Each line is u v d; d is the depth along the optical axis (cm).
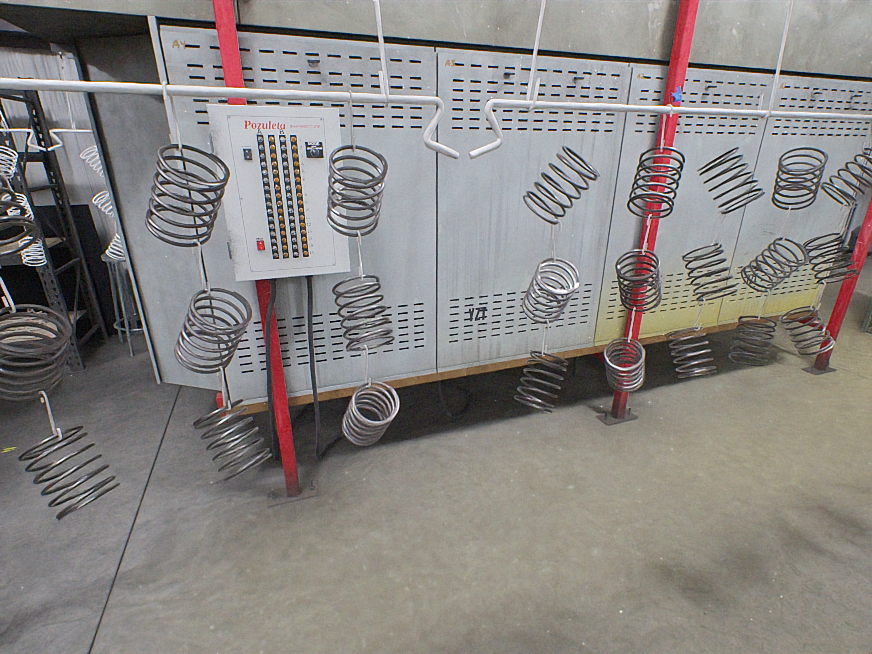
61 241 333.2
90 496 207.6
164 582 166.6
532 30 180.3
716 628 151.3
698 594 162.8
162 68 142.5
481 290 211.2
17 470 224.2
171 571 171.0
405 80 168.4
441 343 213.7
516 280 216.1
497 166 192.8
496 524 192.8
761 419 268.3
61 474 66.7
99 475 220.9
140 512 198.6
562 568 172.7
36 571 170.9
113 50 165.9
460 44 174.3
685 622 153.1
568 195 73.7
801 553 179.5
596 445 244.3
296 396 196.5
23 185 277.0
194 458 233.1
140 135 175.7
